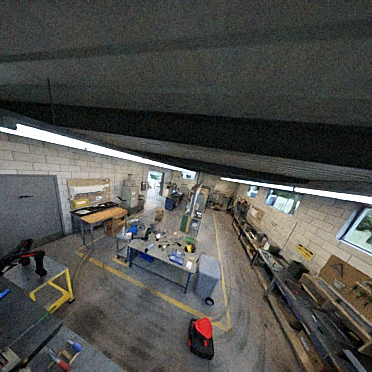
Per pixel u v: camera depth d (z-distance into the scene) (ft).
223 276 8.759
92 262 7.743
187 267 6.450
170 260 6.668
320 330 4.498
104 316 5.264
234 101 1.818
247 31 0.997
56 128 2.464
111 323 5.088
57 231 8.945
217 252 11.458
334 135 2.022
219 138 2.569
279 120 2.058
